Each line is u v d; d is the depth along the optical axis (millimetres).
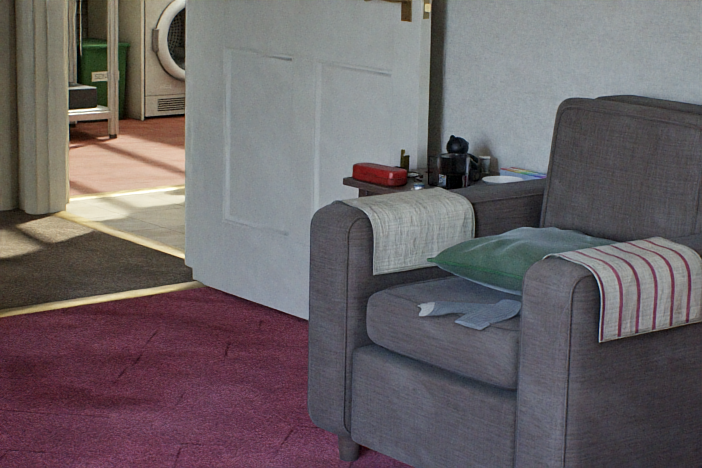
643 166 3968
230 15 5500
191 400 4554
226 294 5705
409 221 4001
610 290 3423
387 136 4981
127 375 4767
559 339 3416
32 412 4425
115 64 8883
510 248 3822
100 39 9739
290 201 5360
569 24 4579
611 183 4041
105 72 9494
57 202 6995
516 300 3816
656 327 3523
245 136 5527
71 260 6150
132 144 8776
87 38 9779
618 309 3442
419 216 4022
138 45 9575
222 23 5538
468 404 3669
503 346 3581
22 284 5780
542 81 4679
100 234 6598
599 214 4066
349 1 5031
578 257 3487
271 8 5328
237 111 5547
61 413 4422
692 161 3874
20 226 6713
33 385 4656
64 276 5906
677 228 3896
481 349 3623
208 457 4114
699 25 4242
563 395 3433
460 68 4926
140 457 4104
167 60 9630
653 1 4348
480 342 3624
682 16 4280
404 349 3822
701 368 3650
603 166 4060
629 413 3533
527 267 3758
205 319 5381
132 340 5122
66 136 7144
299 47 5239
